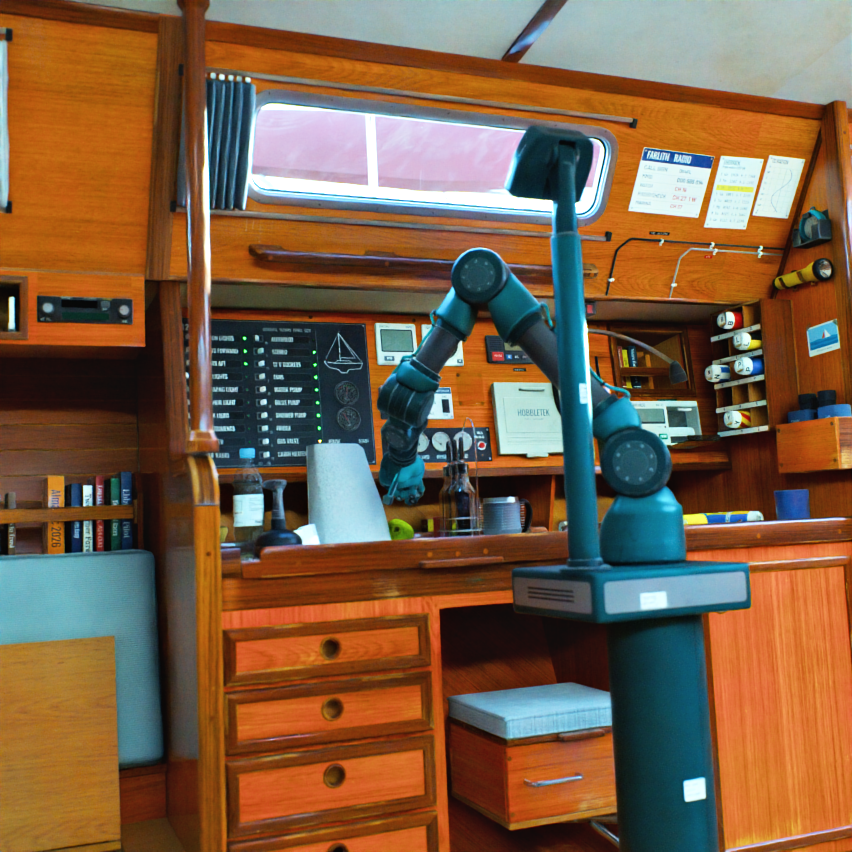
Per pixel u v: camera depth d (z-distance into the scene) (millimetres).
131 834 2024
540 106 2289
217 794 1712
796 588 2360
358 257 2231
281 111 5563
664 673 1768
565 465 1757
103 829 1970
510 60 2205
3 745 1960
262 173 5495
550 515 2752
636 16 2104
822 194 2568
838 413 2431
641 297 2592
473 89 2220
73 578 2155
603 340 2837
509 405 2645
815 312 2590
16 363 2536
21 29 1879
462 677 2685
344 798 1918
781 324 2640
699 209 2543
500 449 2610
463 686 2673
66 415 2557
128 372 2646
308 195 2191
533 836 2451
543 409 2679
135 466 2598
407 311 2616
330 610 1963
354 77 2122
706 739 1788
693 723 1769
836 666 2377
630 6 2069
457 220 2333
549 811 2144
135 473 2421
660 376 2908
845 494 2497
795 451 2524
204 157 1859
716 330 2806
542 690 2430
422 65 2155
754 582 2319
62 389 2567
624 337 2627
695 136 2457
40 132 1961
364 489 2259
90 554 2194
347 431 2497
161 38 1955
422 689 1994
